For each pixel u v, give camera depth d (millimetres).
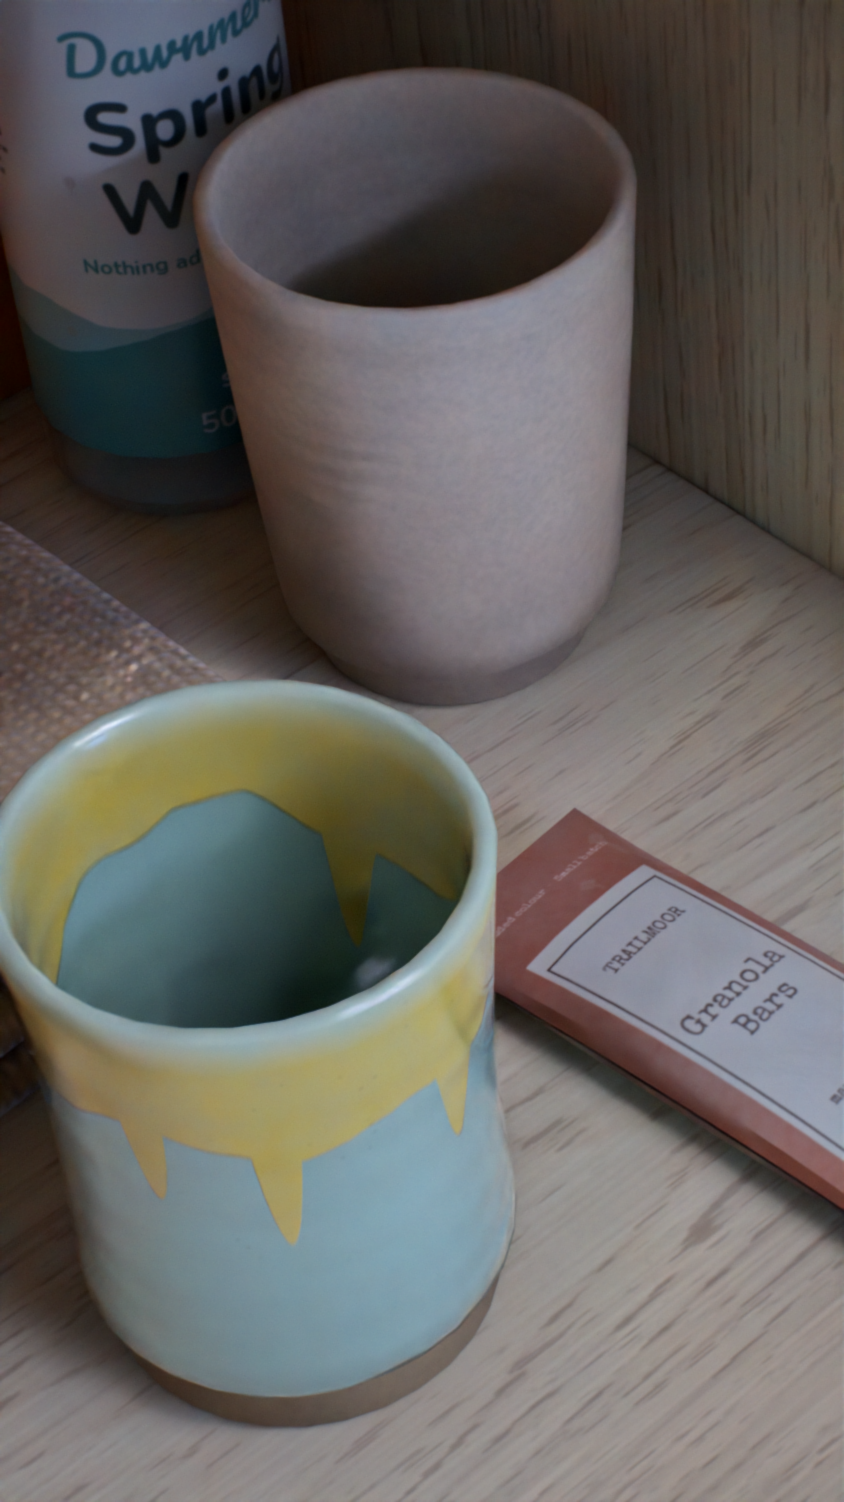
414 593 596
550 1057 559
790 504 647
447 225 621
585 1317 518
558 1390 509
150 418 656
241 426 603
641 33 606
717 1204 533
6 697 572
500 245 621
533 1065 558
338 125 604
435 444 568
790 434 635
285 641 646
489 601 599
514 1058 560
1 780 556
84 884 492
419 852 490
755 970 548
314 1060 440
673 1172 539
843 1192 519
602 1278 524
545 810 604
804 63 572
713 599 644
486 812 463
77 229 625
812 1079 530
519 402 566
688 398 657
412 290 631
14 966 447
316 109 600
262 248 605
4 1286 533
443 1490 497
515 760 615
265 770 496
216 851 506
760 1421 501
